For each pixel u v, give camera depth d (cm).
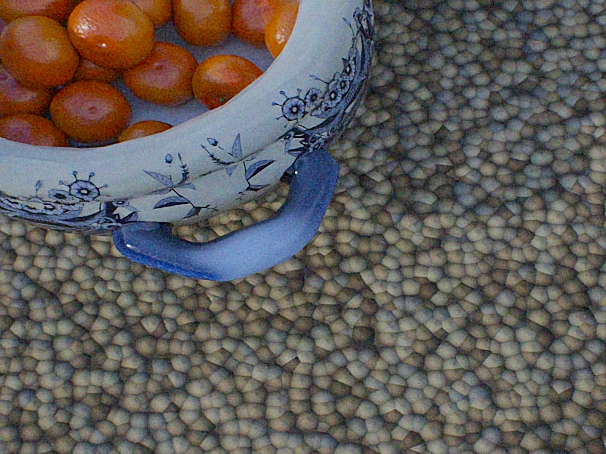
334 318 51.1
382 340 50.7
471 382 49.9
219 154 35.0
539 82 55.4
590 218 52.7
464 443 48.9
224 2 47.9
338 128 42.2
